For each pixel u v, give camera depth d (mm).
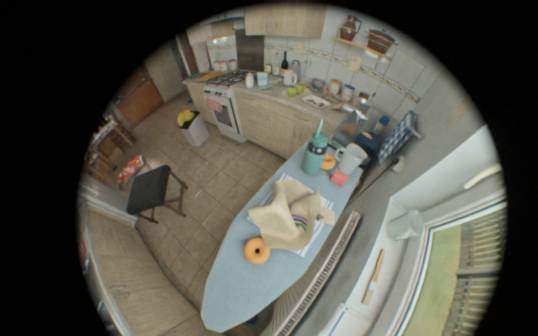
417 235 408
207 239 1310
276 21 428
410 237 444
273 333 512
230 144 1746
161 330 502
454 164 240
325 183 608
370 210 698
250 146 1752
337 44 597
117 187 1365
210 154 1667
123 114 1397
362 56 598
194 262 1217
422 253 352
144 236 1212
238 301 424
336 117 840
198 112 1349
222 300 418
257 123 1294
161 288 836
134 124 1824
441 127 298
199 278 1172
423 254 348
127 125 1794
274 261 484
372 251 450
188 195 1446
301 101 879
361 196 1056
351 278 463
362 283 411
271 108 1035
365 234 589
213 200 1454
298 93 891
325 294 567
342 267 602
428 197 394
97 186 675
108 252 528
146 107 1840
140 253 916
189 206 1403
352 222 745
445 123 274
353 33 418
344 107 683
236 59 1060
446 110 273
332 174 629
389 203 525
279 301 916
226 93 1001
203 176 1545
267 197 560
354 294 397
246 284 448
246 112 1226
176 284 1111
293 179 599
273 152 1607
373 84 759
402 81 589
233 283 444
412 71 474
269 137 1405
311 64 866
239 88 927
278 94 900
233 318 401
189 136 1504
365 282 412
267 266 476
